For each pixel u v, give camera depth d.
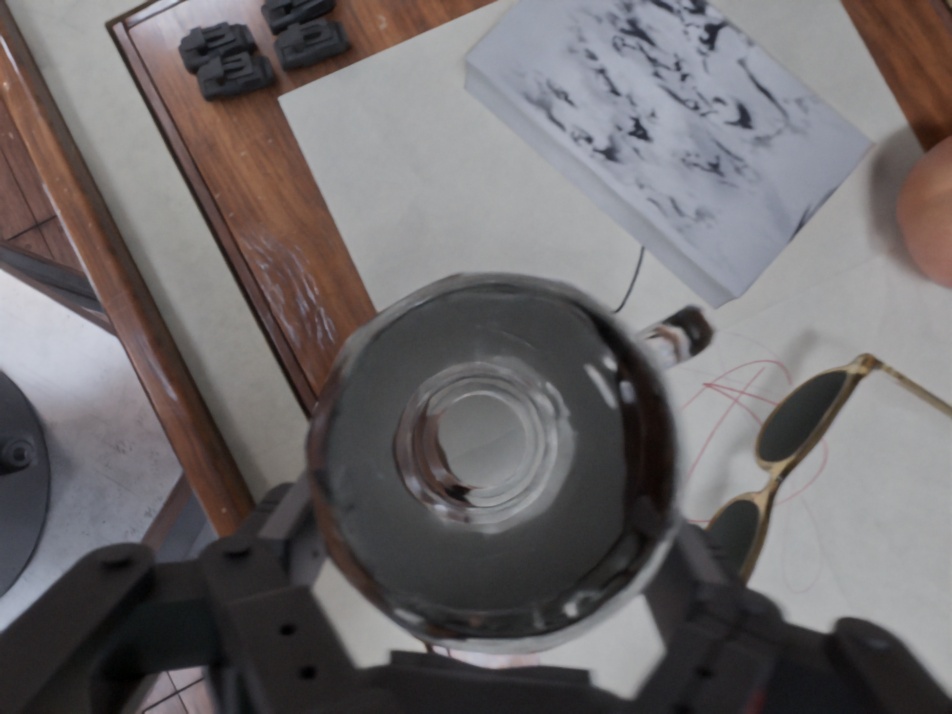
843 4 0.333
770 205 0.291
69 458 0.492
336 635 0.085
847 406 0.312
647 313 0.315
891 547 0.306
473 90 0.321
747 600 0.108
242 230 0.318
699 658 0.087
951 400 0.313
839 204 0.322
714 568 0.122
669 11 0.300
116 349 0.500
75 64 0.326
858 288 0.318
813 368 0.314
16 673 0.079
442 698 0.083
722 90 0.297
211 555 0.108
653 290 0.317
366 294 0.316
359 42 0.328
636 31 0.299
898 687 0.092
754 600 0.108
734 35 0.299
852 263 0.319
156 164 0.321
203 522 0.861
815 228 0.321
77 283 0.781
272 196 0.320
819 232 0.320
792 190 0.292
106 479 0.491
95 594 0.095
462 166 0.322
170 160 0.321
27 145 0.304
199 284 0.315
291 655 0.080
